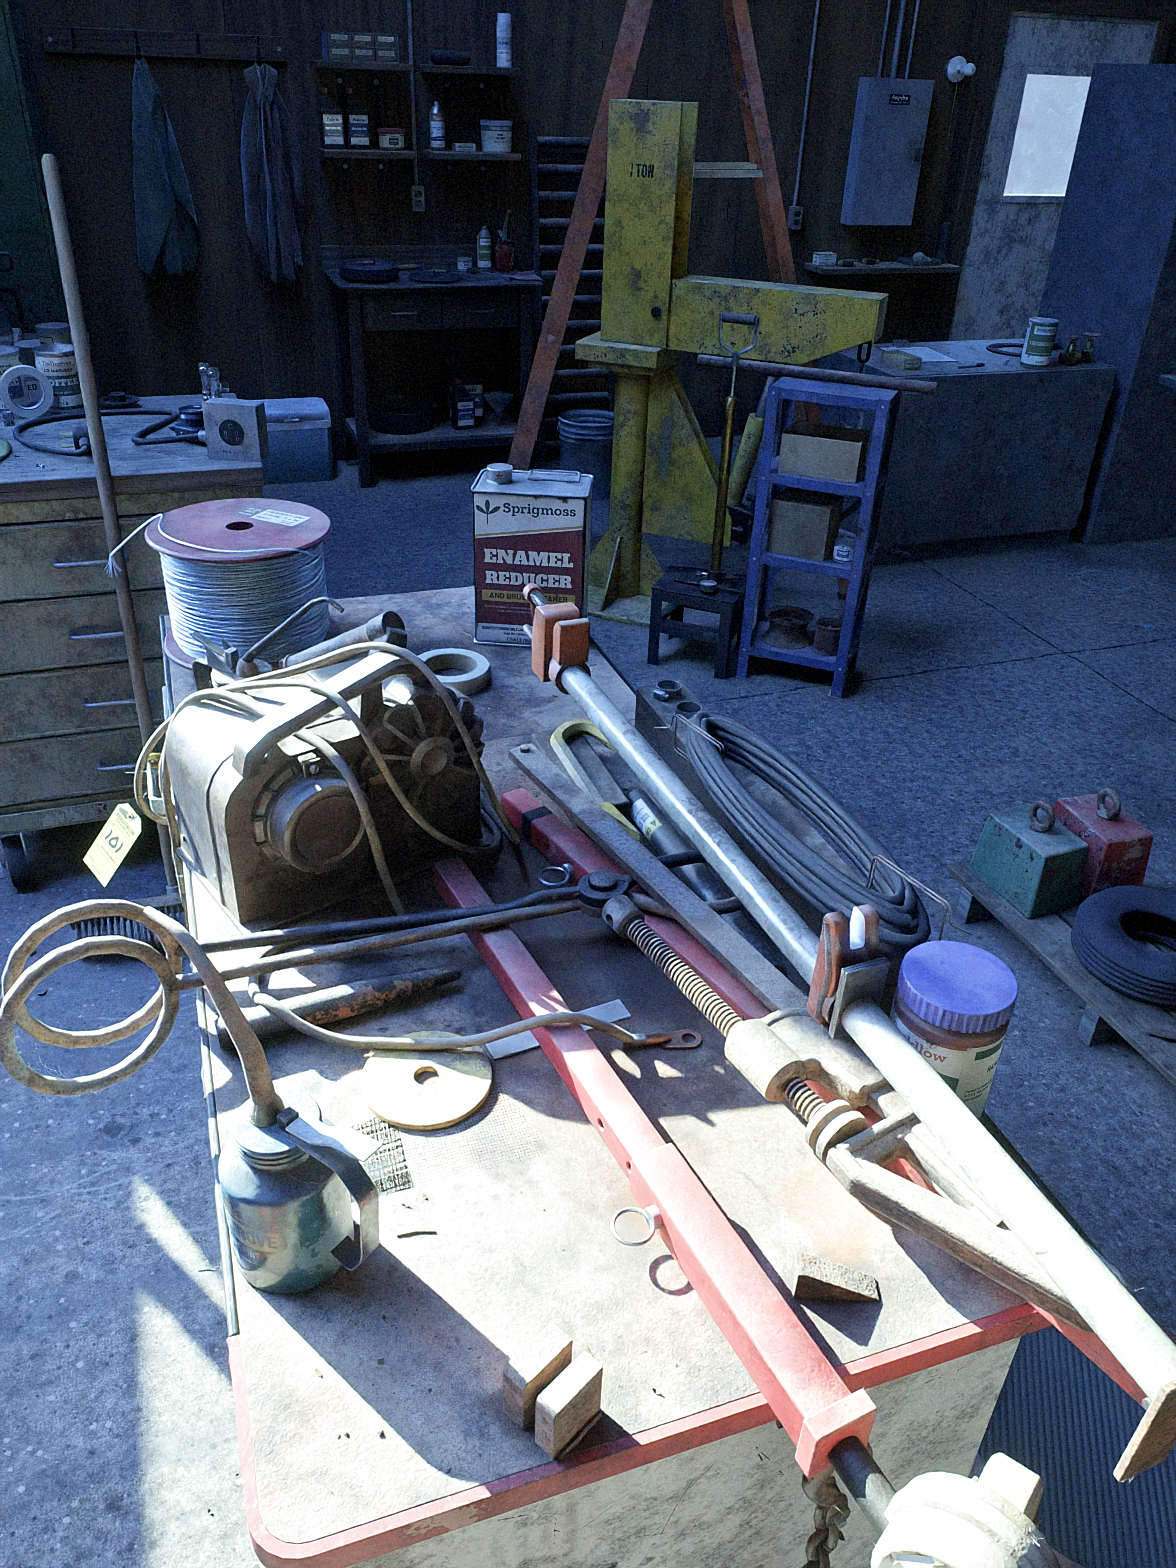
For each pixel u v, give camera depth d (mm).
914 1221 849
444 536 5054
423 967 1156
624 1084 1032
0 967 2596
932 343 5111
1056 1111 2339
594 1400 765
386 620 1312
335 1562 712
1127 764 3552
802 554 3713
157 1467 1691
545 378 4212
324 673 1291
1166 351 4842
